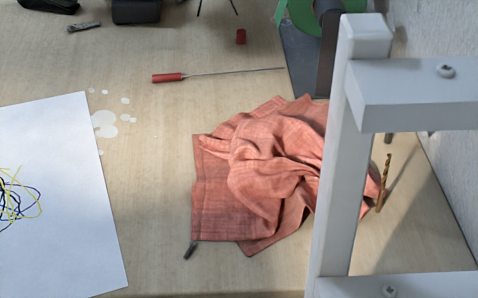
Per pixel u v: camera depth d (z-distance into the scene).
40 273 0.583
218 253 0.602
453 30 0.633
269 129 0.693
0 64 0.863
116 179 0.683
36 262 0.593
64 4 0.961
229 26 0.942
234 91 0.811
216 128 0.739
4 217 0.638
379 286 0.349
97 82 0.828
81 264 0.591
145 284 0.574
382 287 0.349
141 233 0.622
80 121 0.761
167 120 0.764
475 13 0.583
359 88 0.253
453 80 0.257
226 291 0.568
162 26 0.943
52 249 0.605
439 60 0.269
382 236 0.618
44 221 0.633
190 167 0.697
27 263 0.592
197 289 0.569
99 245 0.609
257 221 0.627
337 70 0.290
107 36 0.921
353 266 0.589
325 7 0.737
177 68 0.853
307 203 0.627
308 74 0.835
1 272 0.584
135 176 0.686
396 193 0.664
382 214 0.641
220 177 0.668
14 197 0.660
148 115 0.772
